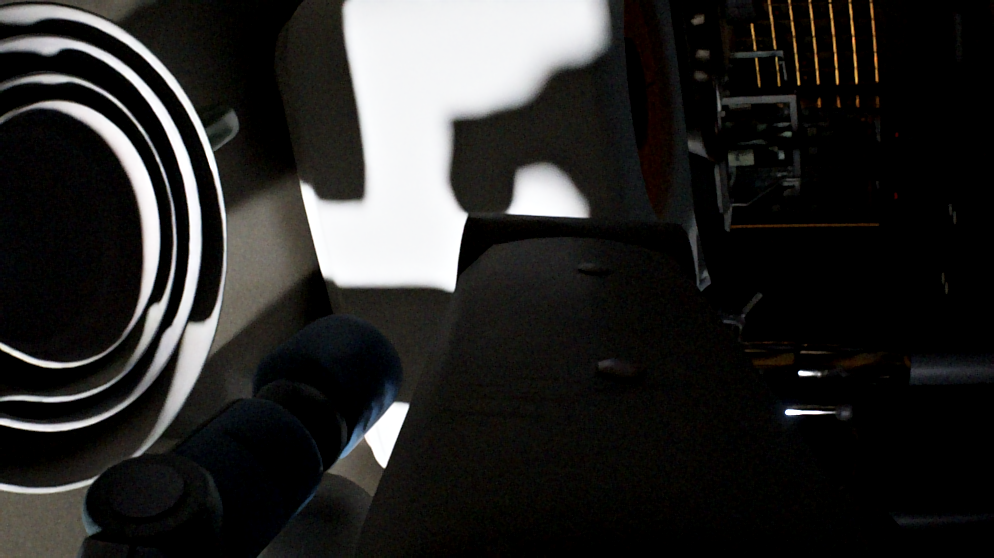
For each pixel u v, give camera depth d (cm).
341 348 12.2
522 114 20.3
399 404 27.2
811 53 491.5
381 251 24.5
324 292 28.6
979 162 308.4
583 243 5.2
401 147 22.4
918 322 577.7
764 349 51.7
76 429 13.0
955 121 352.2
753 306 55.8
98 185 13.5
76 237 14.1
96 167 13.2
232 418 9.9
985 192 317.9
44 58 11.1
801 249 630.5
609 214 20.4
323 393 11.3
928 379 45.5
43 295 13.8
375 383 12.4
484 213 6.4
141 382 12.8
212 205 15.3
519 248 5.1
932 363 45.3
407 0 20.5
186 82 21.1
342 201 24.3
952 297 408.6
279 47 23.8
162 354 13.4
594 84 19.0
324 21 22.1
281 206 26.1
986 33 274.4
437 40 20.4
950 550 299.8
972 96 322.8
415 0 20.4
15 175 12.9
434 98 21.2
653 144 28.0
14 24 10.0
